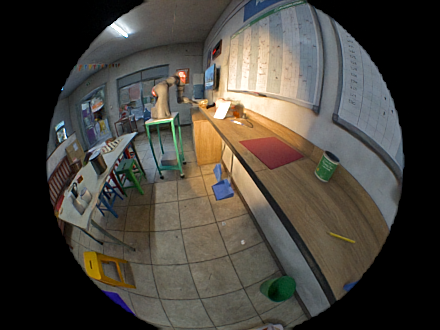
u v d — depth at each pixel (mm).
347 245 101
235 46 783
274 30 309
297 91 420
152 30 759
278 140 568
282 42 331
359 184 194
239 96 1040
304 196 267
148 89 2551
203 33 1493
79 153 983
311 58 248
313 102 357
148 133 1150
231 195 1415
